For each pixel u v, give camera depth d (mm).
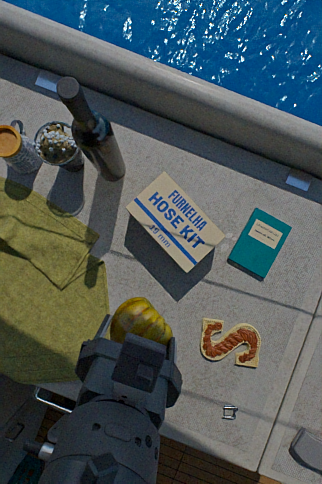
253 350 639
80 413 217
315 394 650
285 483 643
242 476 1564
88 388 241
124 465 182
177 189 575
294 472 643
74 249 646
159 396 258
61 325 648
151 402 249
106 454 157
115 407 216
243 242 650
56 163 561
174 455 1565
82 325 648
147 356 208
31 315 648
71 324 648
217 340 652
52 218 658
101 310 650
